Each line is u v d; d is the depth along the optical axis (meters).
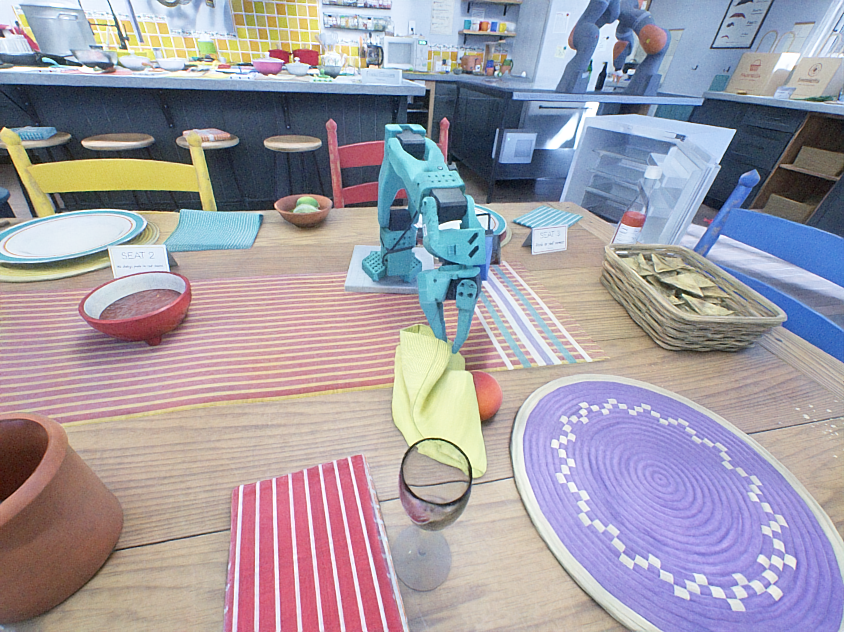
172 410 0.407
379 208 0.531
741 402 0.456
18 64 1.962
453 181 0.385
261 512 0.303
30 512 0.226
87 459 0.358
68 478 0.252
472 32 4.103
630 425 0.412
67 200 2.380
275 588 0.261
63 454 0.246
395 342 0.518
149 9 3.633
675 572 0.294
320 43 3.960
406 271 0.595
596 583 0.286
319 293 0.614
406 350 0.427
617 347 0.534
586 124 2.177
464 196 0.375
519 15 4.236
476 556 0.303
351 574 0.270
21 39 3.388
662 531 0.319
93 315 0.470
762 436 0.414
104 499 0.289
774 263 2.522
